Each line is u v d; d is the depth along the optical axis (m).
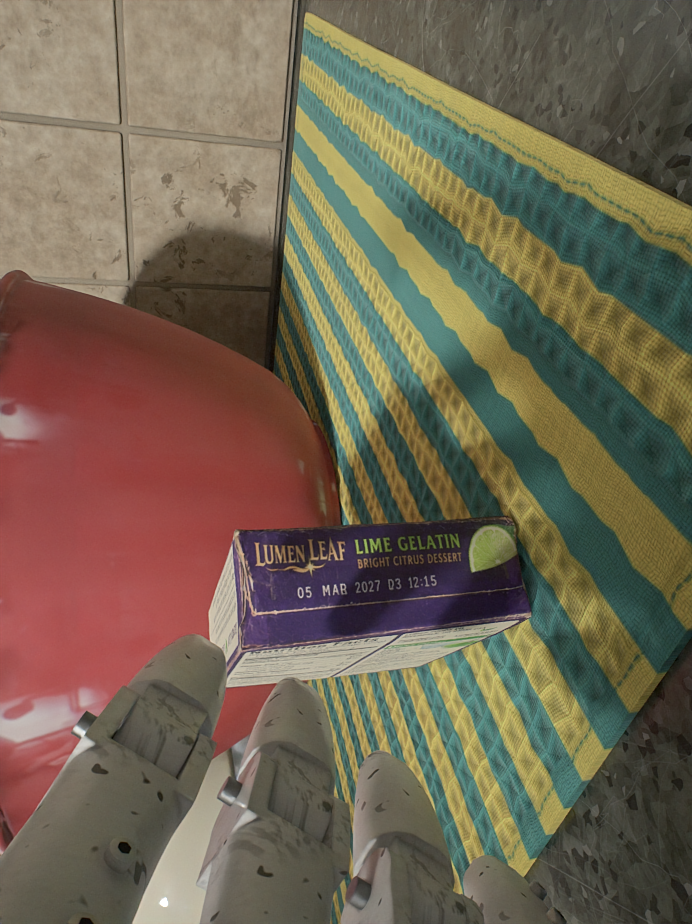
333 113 0.325
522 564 0.167
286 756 0.093
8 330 0.258
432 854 0.092
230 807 0.085
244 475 0.280
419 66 0.228
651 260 0.122
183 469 0.263
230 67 0.407
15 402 0.240
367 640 0.153
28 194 0.422
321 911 0.068
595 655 0.141
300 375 0.417
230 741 0.310
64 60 0.385
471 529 0.165
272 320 0.521
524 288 0.164
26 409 0.240
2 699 0.226
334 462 0.342
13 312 0.268
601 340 0.136
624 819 0.137
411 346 0.236
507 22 0.172
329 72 0.330
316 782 0.091
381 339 0.267
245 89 0.416
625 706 0.132
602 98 0.137
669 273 0.118
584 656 0.145
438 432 0.216
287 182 0.449
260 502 0.281
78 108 0.401
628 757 0.136
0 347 0.250
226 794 0.084
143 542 0.247
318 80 0.352
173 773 0.077
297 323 0.421
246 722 0.304
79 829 0.059
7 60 0.378
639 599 0.128
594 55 0.139
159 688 0.090
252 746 0.096
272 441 0.299
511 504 0.172
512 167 0.167
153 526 0.250
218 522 0.266
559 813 0.156
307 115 0.378
